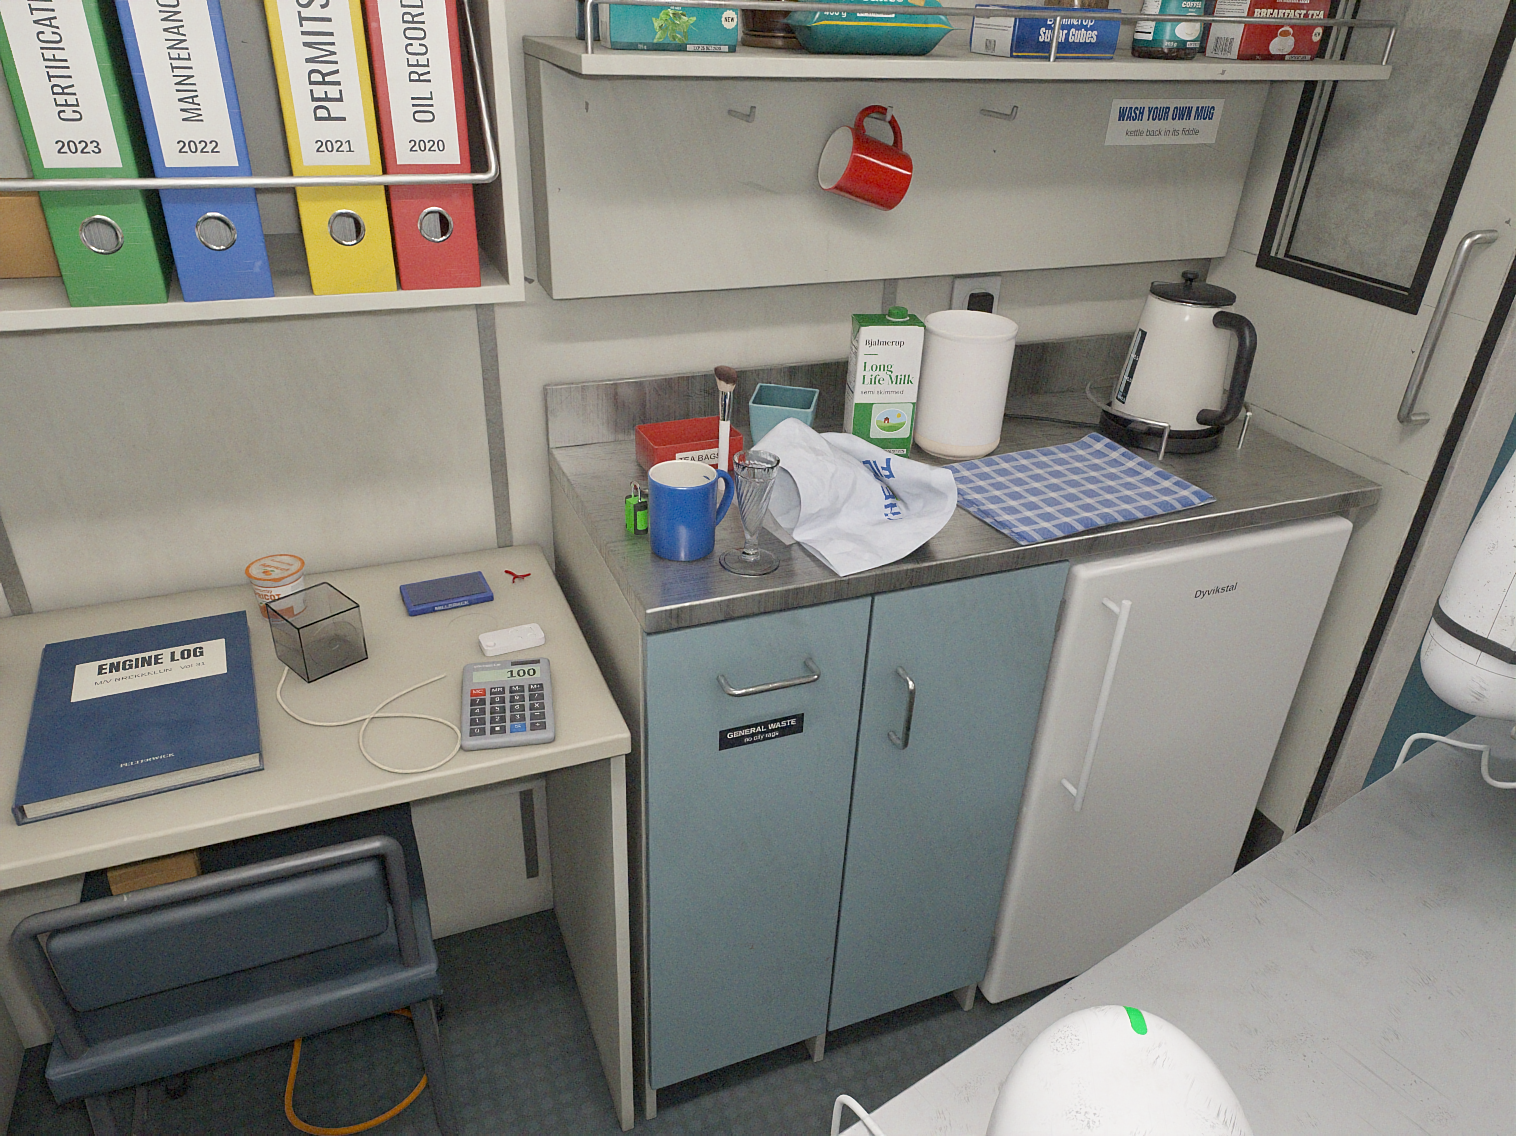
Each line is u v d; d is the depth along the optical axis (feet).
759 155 4.403
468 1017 5.676
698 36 3.700
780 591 3.897
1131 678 4.853
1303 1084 2.654
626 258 4.393
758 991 4.965
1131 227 5.273
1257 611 4.972
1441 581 5.244
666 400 5.045
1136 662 4.813
